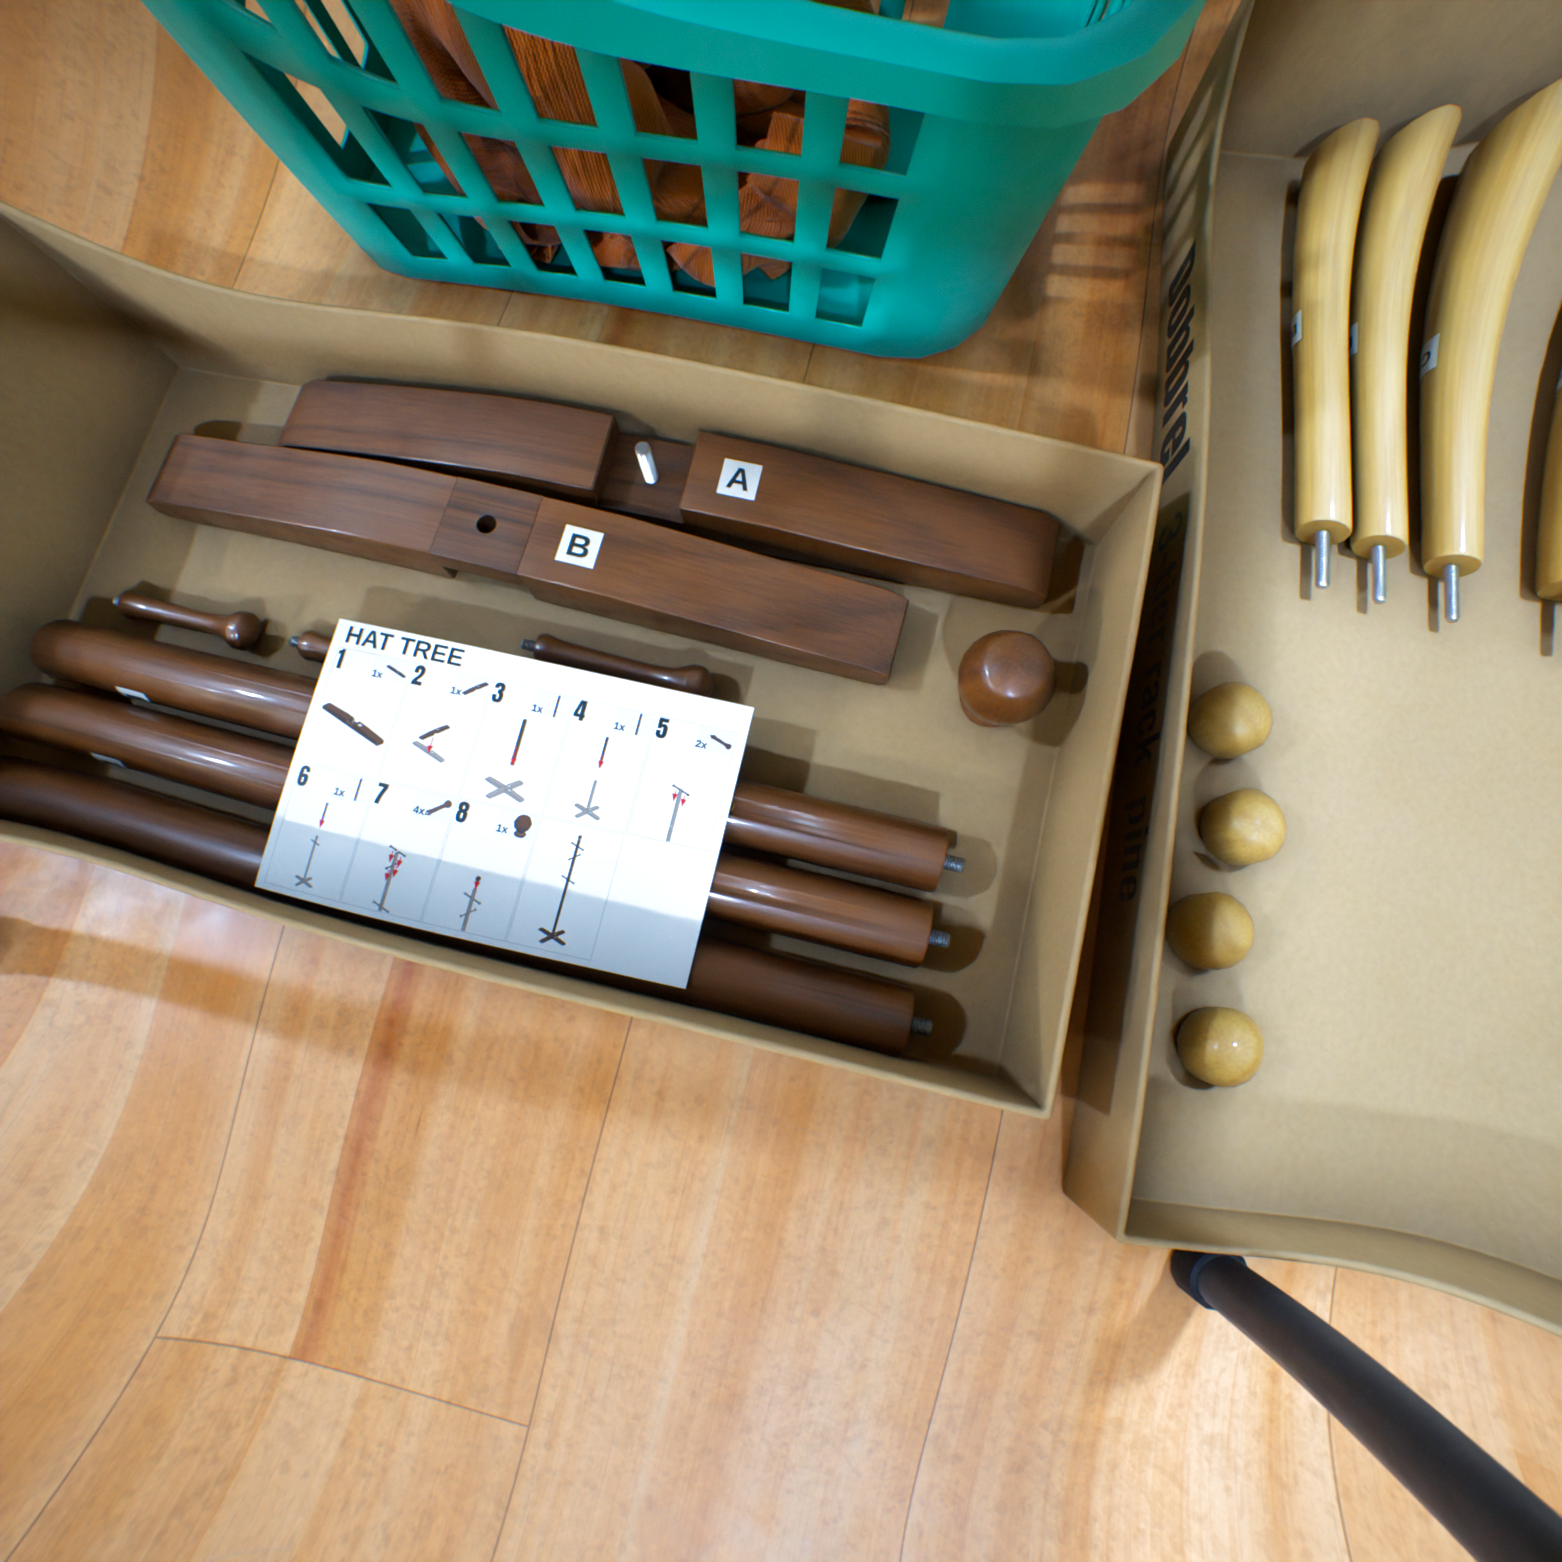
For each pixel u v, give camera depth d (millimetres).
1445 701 454
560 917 397
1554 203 512
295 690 419
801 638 429
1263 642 460
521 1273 403
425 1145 414
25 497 430
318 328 425
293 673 431
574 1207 409
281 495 440
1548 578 451
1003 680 393
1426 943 429
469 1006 427
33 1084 418
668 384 418
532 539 431
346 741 412
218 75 391
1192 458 415
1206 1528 383
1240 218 515
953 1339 398
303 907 408
